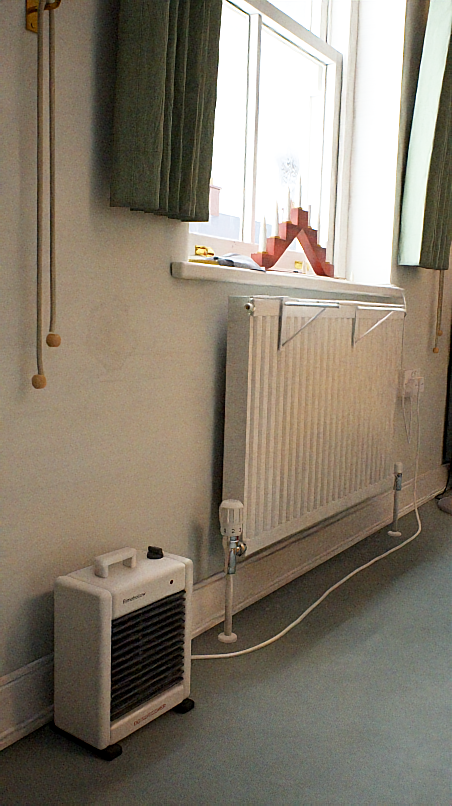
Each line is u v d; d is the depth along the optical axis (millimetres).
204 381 1497
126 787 1029
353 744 1148
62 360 1170
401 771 1084
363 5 2233
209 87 1299
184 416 1452
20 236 1078
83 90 1153
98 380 1242
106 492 1284
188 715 1217
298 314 1612
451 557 2064
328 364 1766
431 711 1252
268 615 1628
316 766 1090
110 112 1206
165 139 1180
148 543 1395
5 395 1082
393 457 2199
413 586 1832
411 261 2256
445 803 1015
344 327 1815
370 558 2035
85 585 1088
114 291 1254
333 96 2215
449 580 1882
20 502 1125
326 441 1791
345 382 1855
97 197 1200
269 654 1443
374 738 1166
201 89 1245
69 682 1114
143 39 1131
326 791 1033
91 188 1187
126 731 1124
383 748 1140
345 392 1858
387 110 2220
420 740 1165
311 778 1061
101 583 1097
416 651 1475
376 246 2275
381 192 2252
